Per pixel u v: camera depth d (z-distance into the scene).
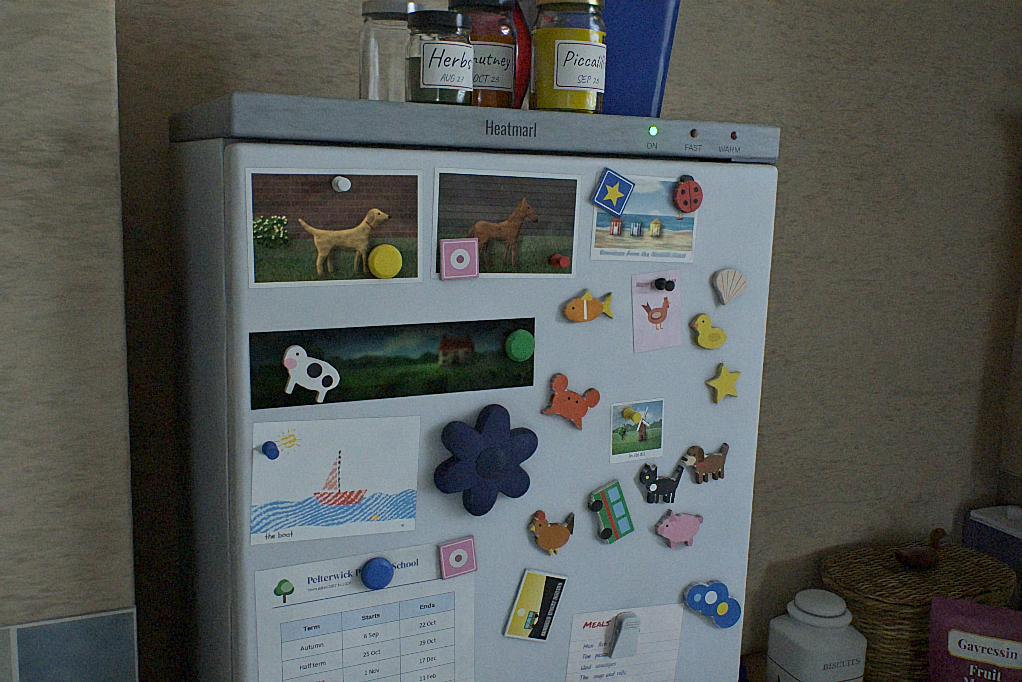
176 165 1.191
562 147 0.899
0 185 0.809
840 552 1.907
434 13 0.874
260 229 0.794
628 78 1.091
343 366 0.843
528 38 1.071
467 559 0.920
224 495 0.897
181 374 1.237
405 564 0.899
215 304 0.903
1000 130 1.947
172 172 1.242
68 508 0.873
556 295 0.918
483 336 0.893
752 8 1.658
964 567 1.857
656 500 0.998
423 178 0.844
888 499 1.990
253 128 0.783
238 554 0.837
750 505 1.060
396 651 0.910
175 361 1.308
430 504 0.900
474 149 0.926
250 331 0.805
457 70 0.885
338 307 0.832
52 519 0.869
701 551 1.042
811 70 1.731
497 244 0.883
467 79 0.896
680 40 1.610
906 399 1.964
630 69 1.089
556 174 0.896
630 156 0.996
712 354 1.004
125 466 0.888
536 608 0.963
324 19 1.369
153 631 1.413
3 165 0.807
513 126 0.875
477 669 0.951
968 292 1.986
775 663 1.718
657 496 0.998
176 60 1.298
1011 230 2.007
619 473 0.981
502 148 0.879
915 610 1.696
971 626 1.586
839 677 1.658
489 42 0.946
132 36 1.272
